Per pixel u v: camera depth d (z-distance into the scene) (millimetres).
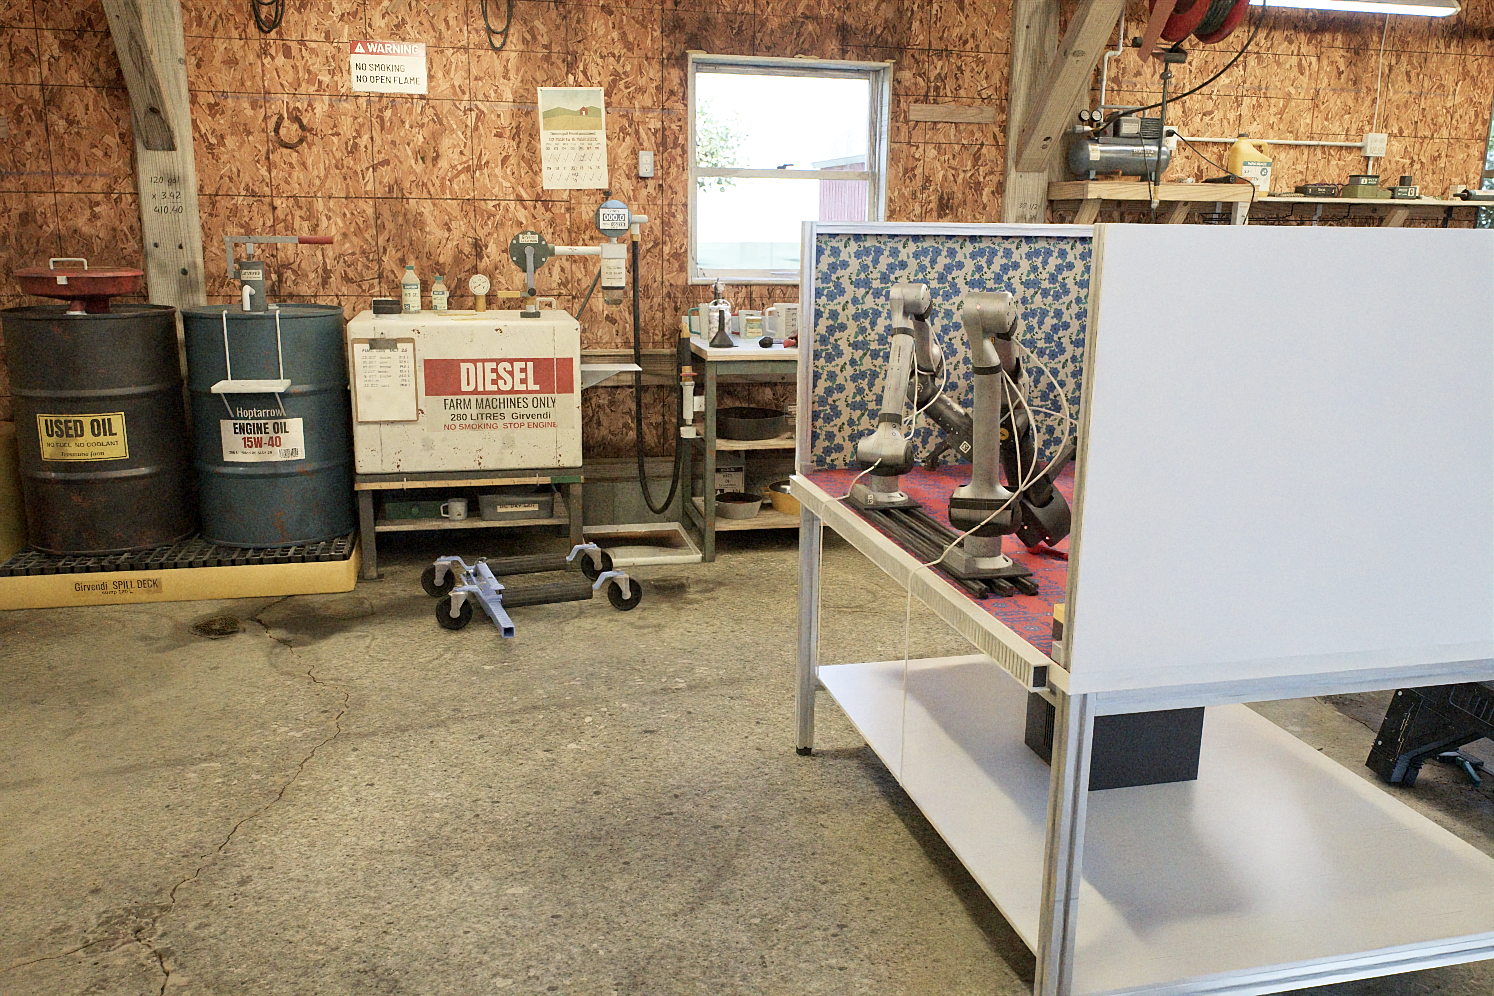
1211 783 2539
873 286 2987
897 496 2583
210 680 3634
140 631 4050
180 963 2261
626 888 2536
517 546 5166
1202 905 2082
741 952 2320
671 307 5412
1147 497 1650
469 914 2433
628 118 5186
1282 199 5652
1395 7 5256
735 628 4165
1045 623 1901
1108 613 1677
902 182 5525
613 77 5134
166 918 2404
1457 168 6172
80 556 4411
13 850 2652
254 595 4426
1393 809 2437
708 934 2377
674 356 5435
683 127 5247
